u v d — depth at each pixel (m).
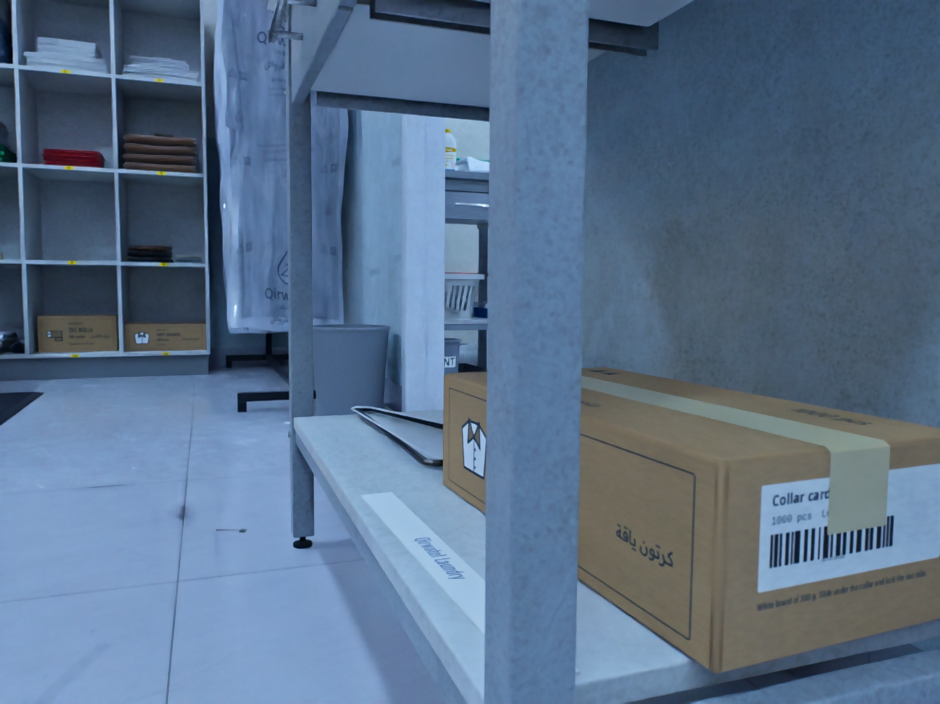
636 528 0.464
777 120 0.843
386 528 0.646
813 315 0.798
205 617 0.963
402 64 0.988
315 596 1.031
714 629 0.402
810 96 0.797
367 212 2.955
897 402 0.703
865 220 0.733
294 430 1.197
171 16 3.741
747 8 0.886
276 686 0.798
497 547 0.351
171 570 1.121
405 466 0.870
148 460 1.824
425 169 2.386
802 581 0.420
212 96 3.848
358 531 0.705
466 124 4.331
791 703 0.411
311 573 1.114
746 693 0.421
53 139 3.608
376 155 2.783
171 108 3.777
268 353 3.976
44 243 3.628
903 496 0.448
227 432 2.182
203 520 1.361
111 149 3.697
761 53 0.865
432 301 2.428
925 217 0.672
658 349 1.073
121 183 3.517
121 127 3.566
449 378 0.764
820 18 0.782
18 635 0.909
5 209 3.561
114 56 3.343
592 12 0.797
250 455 1.888
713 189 0.951
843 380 0.762
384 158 2.662
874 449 0.435
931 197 0.667
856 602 0.439
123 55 3.684
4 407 2.535
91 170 3.345
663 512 0.438
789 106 0.825
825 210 0.780
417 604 0.498
